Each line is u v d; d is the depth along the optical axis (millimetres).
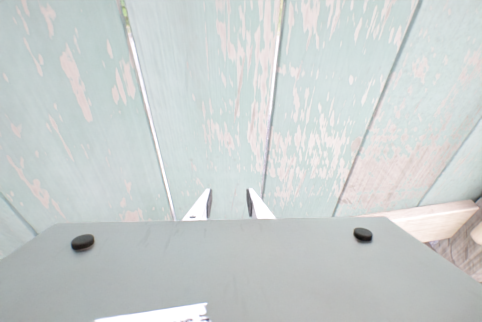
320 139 289
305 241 77
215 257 68
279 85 236
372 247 74
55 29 176
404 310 51
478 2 222
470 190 429
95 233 80
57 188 264
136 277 60
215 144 266
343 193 367
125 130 236
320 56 226
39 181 254
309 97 251
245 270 63
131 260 66
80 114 218
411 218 408
